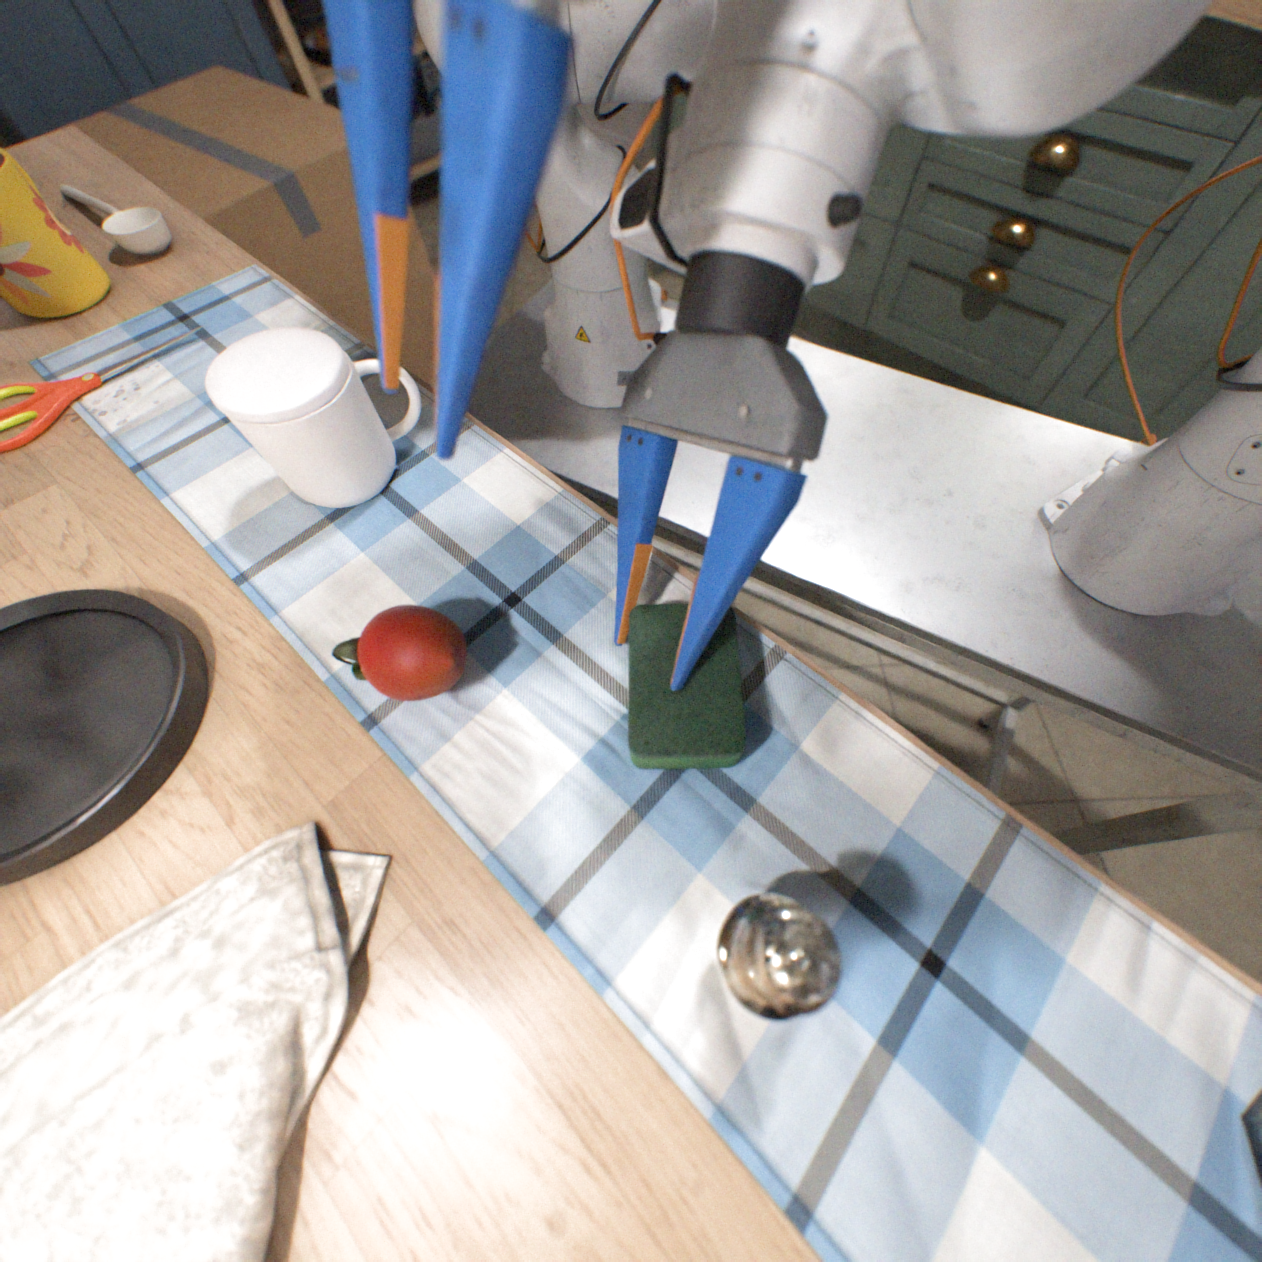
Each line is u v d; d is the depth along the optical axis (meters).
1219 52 0.985
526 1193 0.244
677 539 0.652
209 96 1.456
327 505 0.415
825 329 1.868
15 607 0.365
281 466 0.381
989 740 1.248
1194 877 1.114
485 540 0.410
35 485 0.444
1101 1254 0.234
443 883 0.302
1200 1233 0.236
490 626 0.376
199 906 0.288
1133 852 1.136
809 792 0.320
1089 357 1.374
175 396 0.491
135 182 0.667
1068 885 0.296
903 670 1.333
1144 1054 0.263
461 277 0.171
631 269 0.597
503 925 0.292
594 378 0.690
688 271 0.261
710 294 0.250
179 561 0.408
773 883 0.298
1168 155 1.093
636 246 0.304
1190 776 1.206
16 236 0.494
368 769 0.332
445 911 0.296
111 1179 0.223
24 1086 0.246
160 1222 0.219
